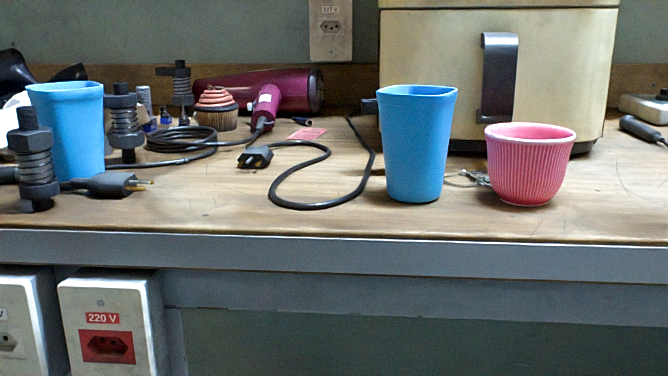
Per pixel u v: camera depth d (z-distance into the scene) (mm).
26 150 477
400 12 631
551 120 632
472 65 629
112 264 478
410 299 491
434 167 497
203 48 1039
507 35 571
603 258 436
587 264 439
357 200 523
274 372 1233
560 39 606
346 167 632
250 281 500
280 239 457
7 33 1065
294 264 462
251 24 1018
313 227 459
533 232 445
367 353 1197
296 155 685
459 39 623
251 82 917
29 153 484
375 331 1180
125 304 470
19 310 481
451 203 512
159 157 682
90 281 479
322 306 501
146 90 809
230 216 485
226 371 1244
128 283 470
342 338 1192
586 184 563
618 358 1146
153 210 502
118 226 469
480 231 448
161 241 467
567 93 621
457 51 627
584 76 615
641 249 431
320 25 968
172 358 532
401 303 493
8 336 503
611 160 650
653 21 955
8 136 475
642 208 495
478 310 488
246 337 1213
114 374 492
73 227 473
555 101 625
